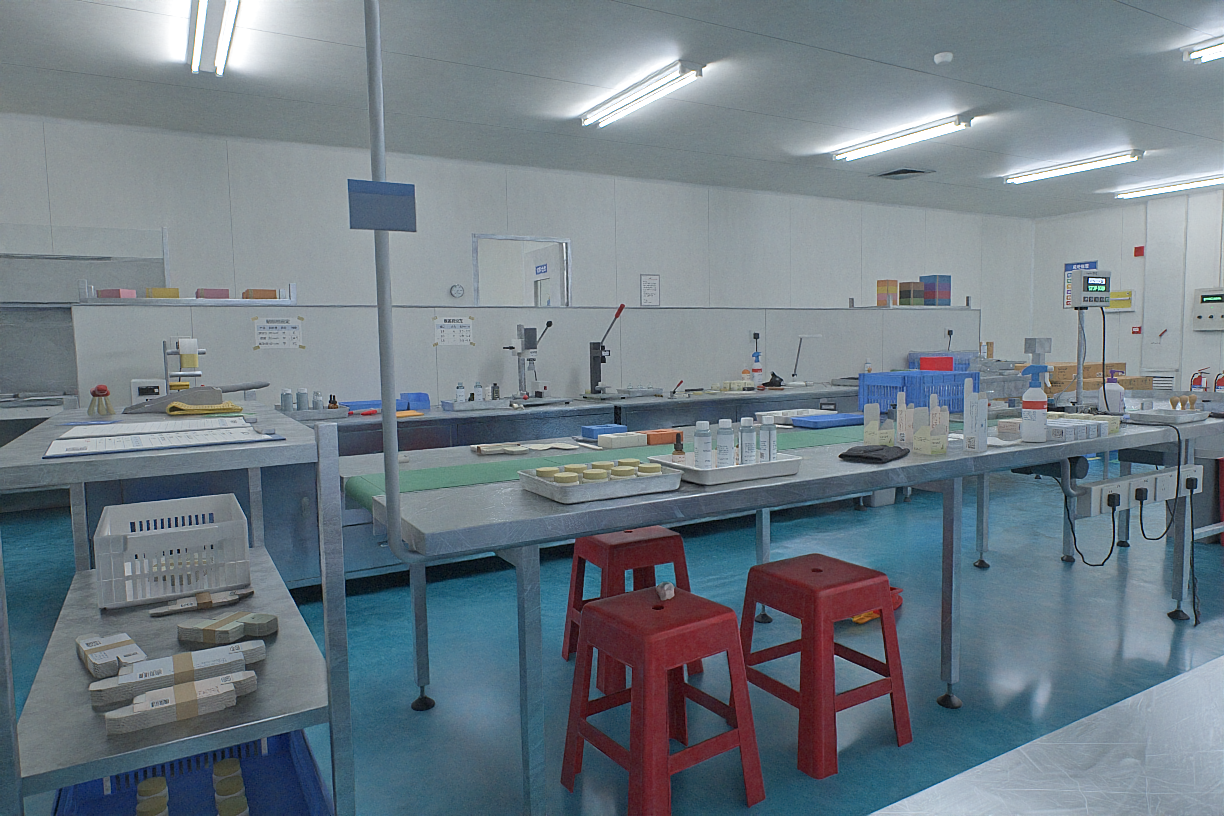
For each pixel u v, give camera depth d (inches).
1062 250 427.60
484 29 161.51
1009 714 89.46
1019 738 84.10
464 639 115.51
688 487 69.05
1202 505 159.26
